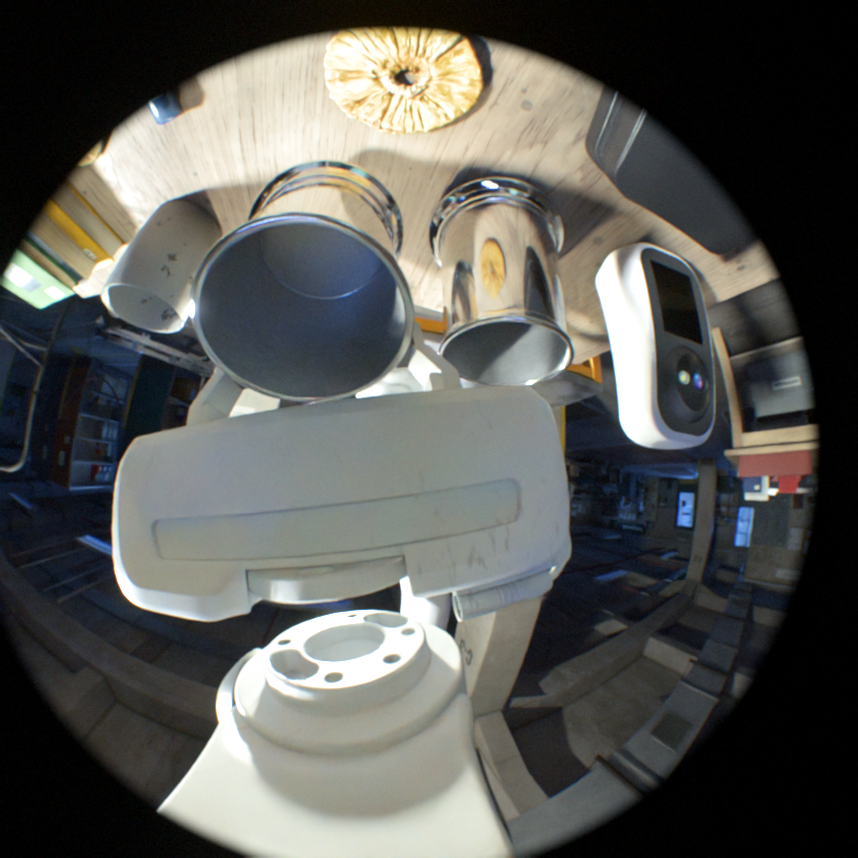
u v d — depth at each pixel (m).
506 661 1.197
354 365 0.118
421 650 0.064
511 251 0.095
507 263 0.095
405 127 0.063
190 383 2.499
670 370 0.087
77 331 1.131
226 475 0.073
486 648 1.174
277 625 2.599
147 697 0.705
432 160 0.086
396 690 0.051
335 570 0.059
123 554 0.056
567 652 2.249
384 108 0.051
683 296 0.075
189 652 1.598
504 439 0.082
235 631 2.226
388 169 0.096
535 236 0.094
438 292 0.219
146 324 0.142
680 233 0.057
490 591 0.080
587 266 0.135
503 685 1.186
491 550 0.071
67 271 0.065
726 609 1.121
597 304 0.171
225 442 0.076
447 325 0.125
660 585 3.012
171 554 0.066
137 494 0.068
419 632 0.076
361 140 0.075
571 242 0.119
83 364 1.738
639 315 0.096
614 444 3.472
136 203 0.072
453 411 0.084
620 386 0.127
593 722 1.022
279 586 0.054
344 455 0.078
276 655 0.065
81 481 2.009
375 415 0.082
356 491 0.075
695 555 2.586
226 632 2.149
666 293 0.080
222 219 0.124
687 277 0.069
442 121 0.056
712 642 0.805
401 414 0.082
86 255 0.076
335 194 0.064
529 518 0.075
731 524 3.270
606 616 2.456
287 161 0.085
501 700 1.179
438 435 0.081
